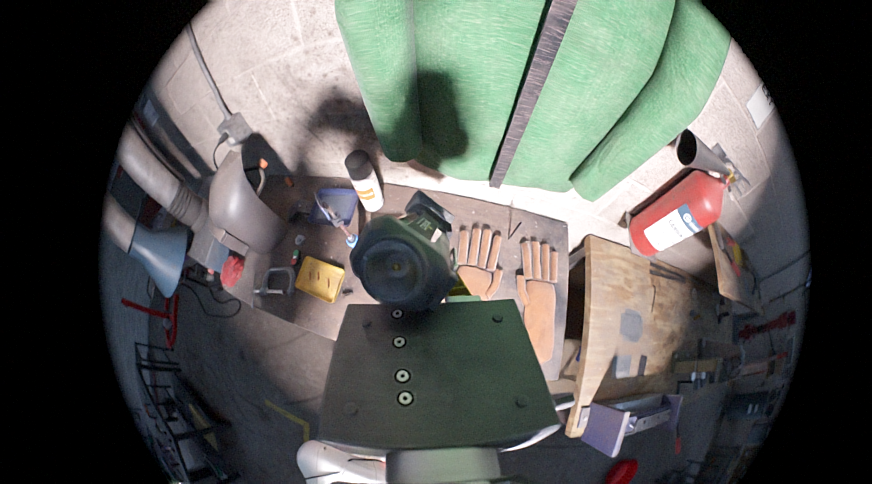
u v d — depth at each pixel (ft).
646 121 0.615
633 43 0.347
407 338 0.389
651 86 0.481
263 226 1.580
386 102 0.824
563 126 0.895
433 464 0.209
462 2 0.400
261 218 1.512
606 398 1.799
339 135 1.639
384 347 0.369
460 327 0.416
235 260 1.682
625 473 3.429
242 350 3.919
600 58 0.480
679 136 0.746
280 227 1.818
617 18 0.269
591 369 1.895
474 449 0.238
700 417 3.885
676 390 1.714
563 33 0.412
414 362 0.350
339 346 0.358
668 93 0.418
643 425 1.287
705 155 0.597
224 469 1.798
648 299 2.186
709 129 0.580
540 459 3.846
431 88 0.866
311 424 3.681
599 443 1.364
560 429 4.117
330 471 0.904
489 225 2.189
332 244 2.001
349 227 2.066
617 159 0.902
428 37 0.592
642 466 3.500
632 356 1.954
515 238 2.172
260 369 3.876
